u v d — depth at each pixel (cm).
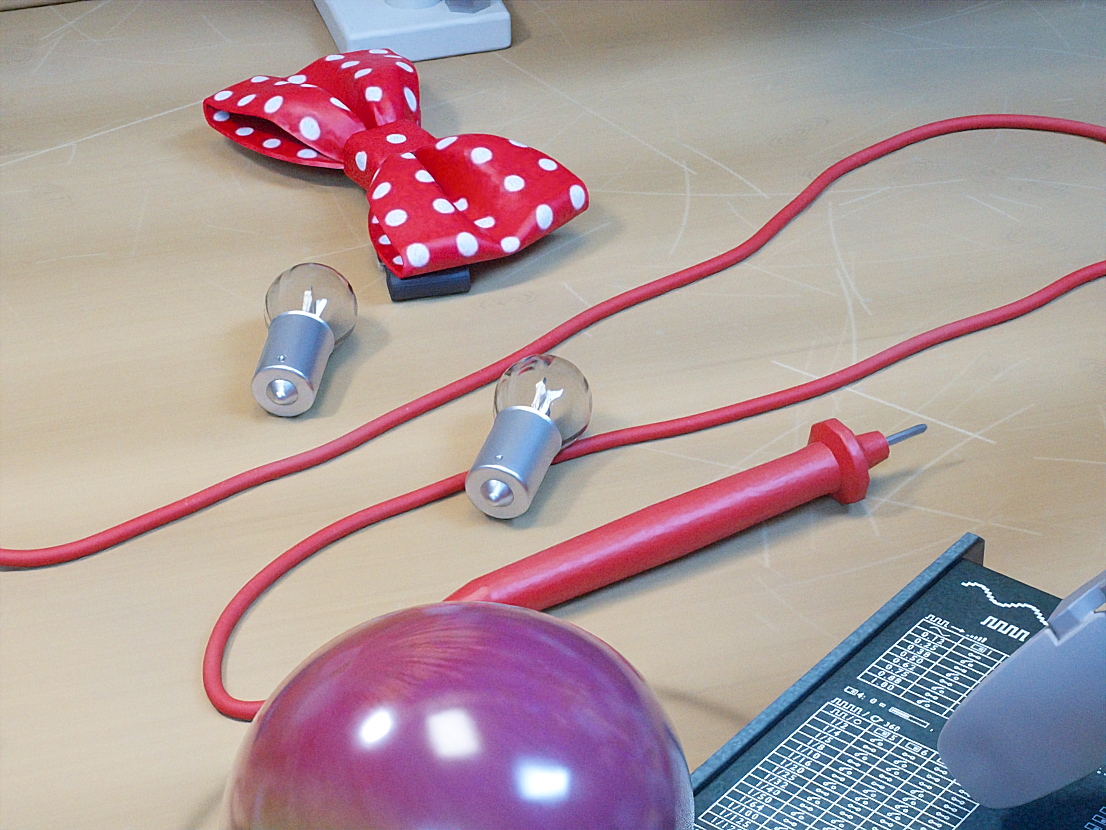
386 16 83.3
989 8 85.6
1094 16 84.9
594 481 64.5
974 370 68.1
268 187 77.0
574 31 84.9
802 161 77.5
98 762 56.5
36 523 63.7
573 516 63.4
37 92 82.4
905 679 52.9
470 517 63.4
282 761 44.0
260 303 71.7
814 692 52.6
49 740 57.1
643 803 43.9
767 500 61.7
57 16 86.8
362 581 61.5
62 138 79.8
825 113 79.9
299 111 75.7
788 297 71.3
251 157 78.5
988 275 72.0
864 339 69.5
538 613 46.2
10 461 65.8
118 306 71.8
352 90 77.3
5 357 69.8
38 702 58.2
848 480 62.4
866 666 53.2
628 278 72.3
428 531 63.0
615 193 76.2
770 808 49.9
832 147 78.1
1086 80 81.2
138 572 62.0
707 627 59.7
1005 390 67.3
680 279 71.6
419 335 70.2
